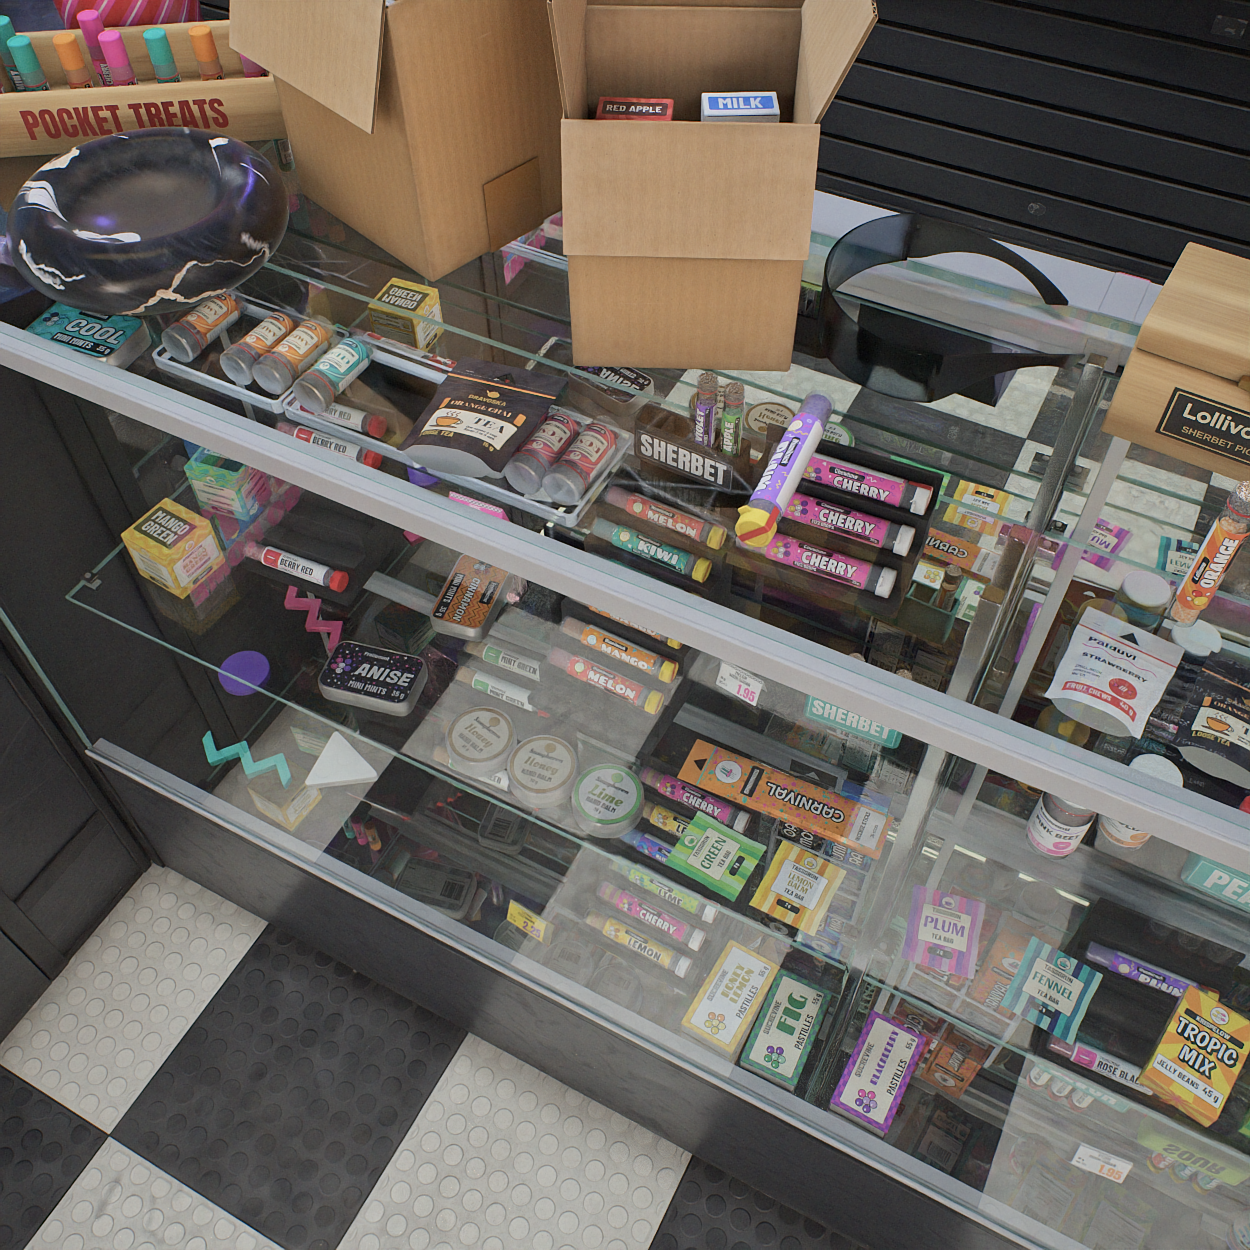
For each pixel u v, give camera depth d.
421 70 0.698
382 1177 1.346
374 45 0.671
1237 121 1.939
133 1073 1.419
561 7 0.604
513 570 0.663
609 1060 1.251
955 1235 1.121
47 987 1.482
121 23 0.935
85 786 1.407
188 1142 1.371
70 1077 1.417
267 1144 1.369
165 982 1.488
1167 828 0.554
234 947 1.515
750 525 0.642
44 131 0.889
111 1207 1.329
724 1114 1.195
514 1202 1.329
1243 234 2.061
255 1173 1.350
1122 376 0.676
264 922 1.536
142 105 0.882
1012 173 2.178
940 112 2.161
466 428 0.685
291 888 1.365
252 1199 1.333
